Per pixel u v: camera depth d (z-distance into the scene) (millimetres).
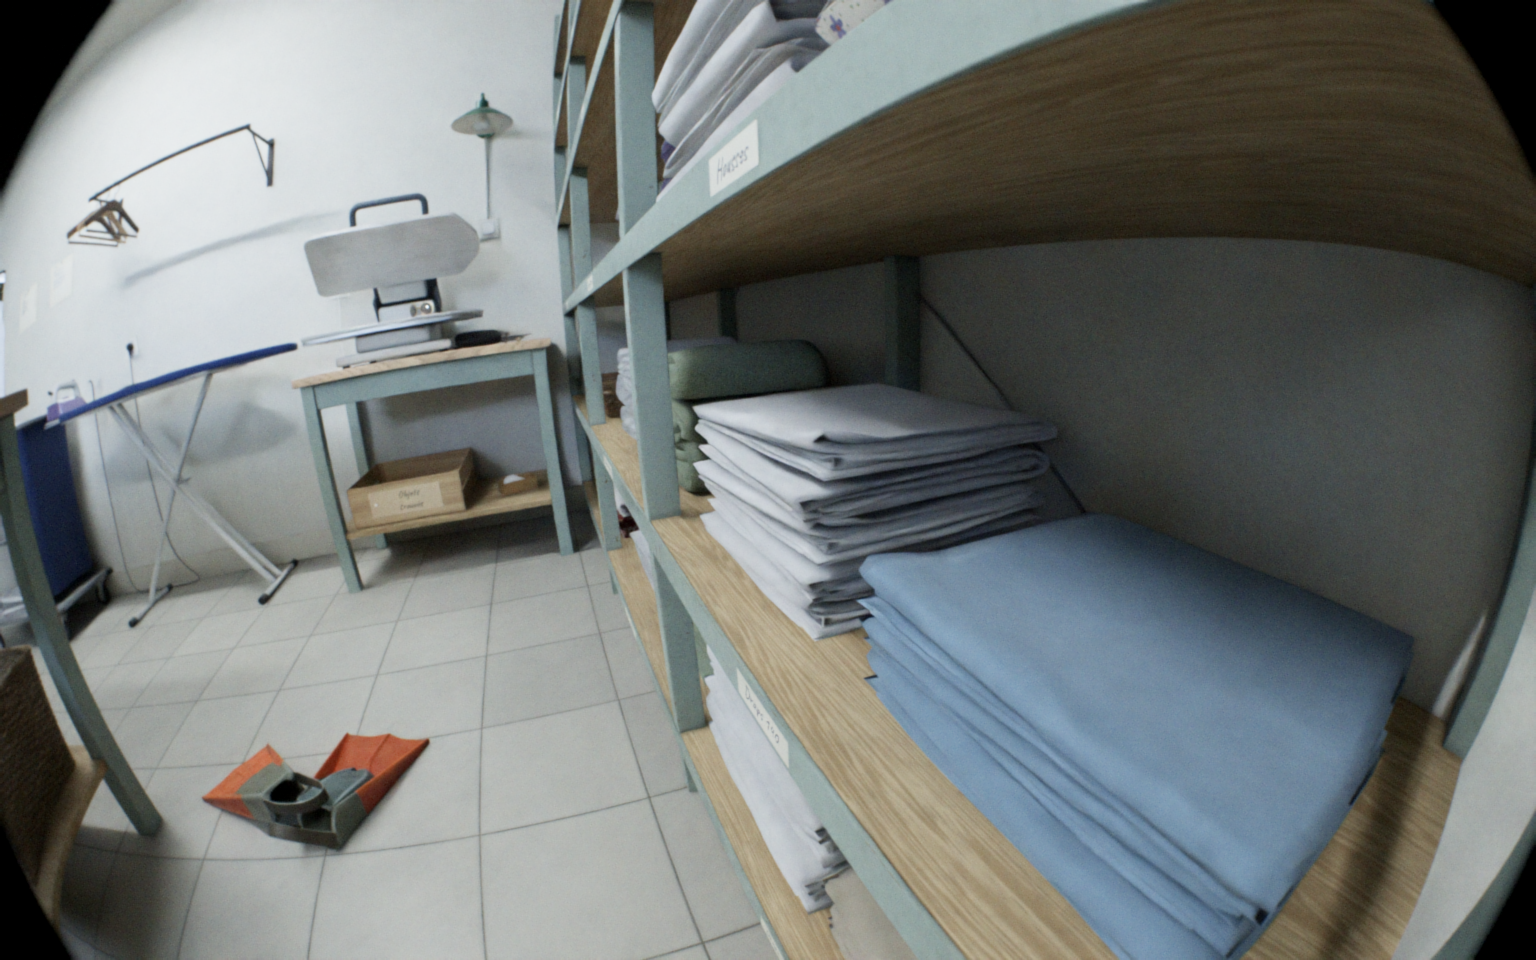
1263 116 129
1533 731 108
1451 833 177
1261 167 182
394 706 1087
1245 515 413
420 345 1563
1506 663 146
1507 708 150
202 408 1569
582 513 2327
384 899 624
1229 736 189
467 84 1659
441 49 1558
